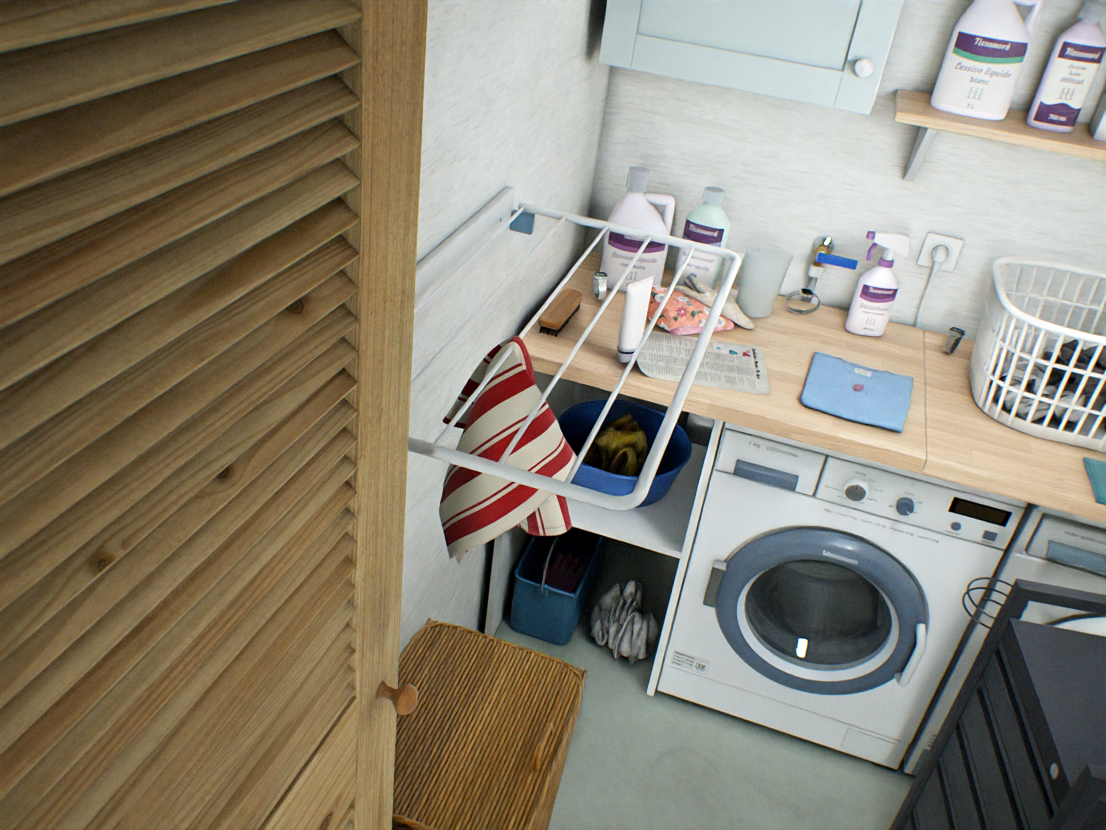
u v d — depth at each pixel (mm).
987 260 2244
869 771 2317
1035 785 1451
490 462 1082
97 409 537
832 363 2100
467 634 1830
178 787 745
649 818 2142
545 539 2767
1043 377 2058
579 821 2116
